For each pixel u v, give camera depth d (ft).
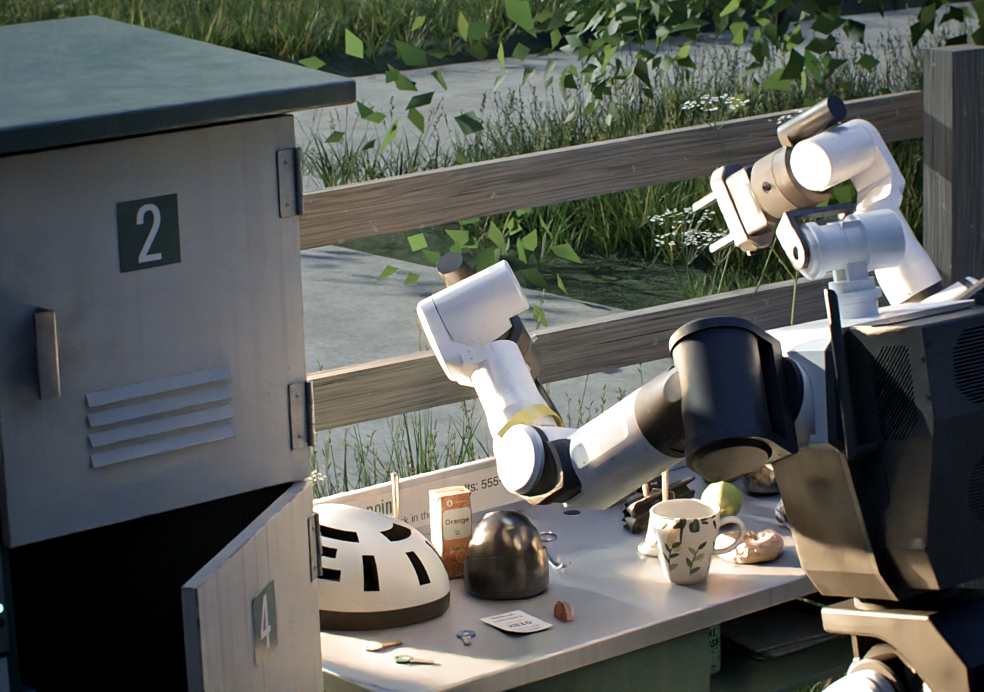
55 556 10.836
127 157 8.968
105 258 8.976
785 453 8.998
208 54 9.745
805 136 11.012
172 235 9.132
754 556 11.402
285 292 9.482
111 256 8.990
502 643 10.547
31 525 8.951
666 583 11.222
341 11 52.341
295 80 9.247
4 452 8.839
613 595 11.090
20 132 8.474
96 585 10.986
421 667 10.301
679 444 9.172
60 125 8.564
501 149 33.642
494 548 11.034
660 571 11.386
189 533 10.374
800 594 11.266
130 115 8.727
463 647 10.514
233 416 9.396
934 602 9.385
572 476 9.472
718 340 9.015
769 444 8.919
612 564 11.504
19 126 8.474
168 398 9.229
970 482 9.009
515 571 11.022
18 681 9.103
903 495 9.012
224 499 10.118
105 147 8.906
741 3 25.495
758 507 12.268
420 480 11.940
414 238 28.163
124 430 9.128
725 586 11.155
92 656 11.027
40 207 8.780
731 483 12.672
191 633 8.537
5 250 8.720
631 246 31.232
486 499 12.202
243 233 9.325
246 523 10.021
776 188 11.067
